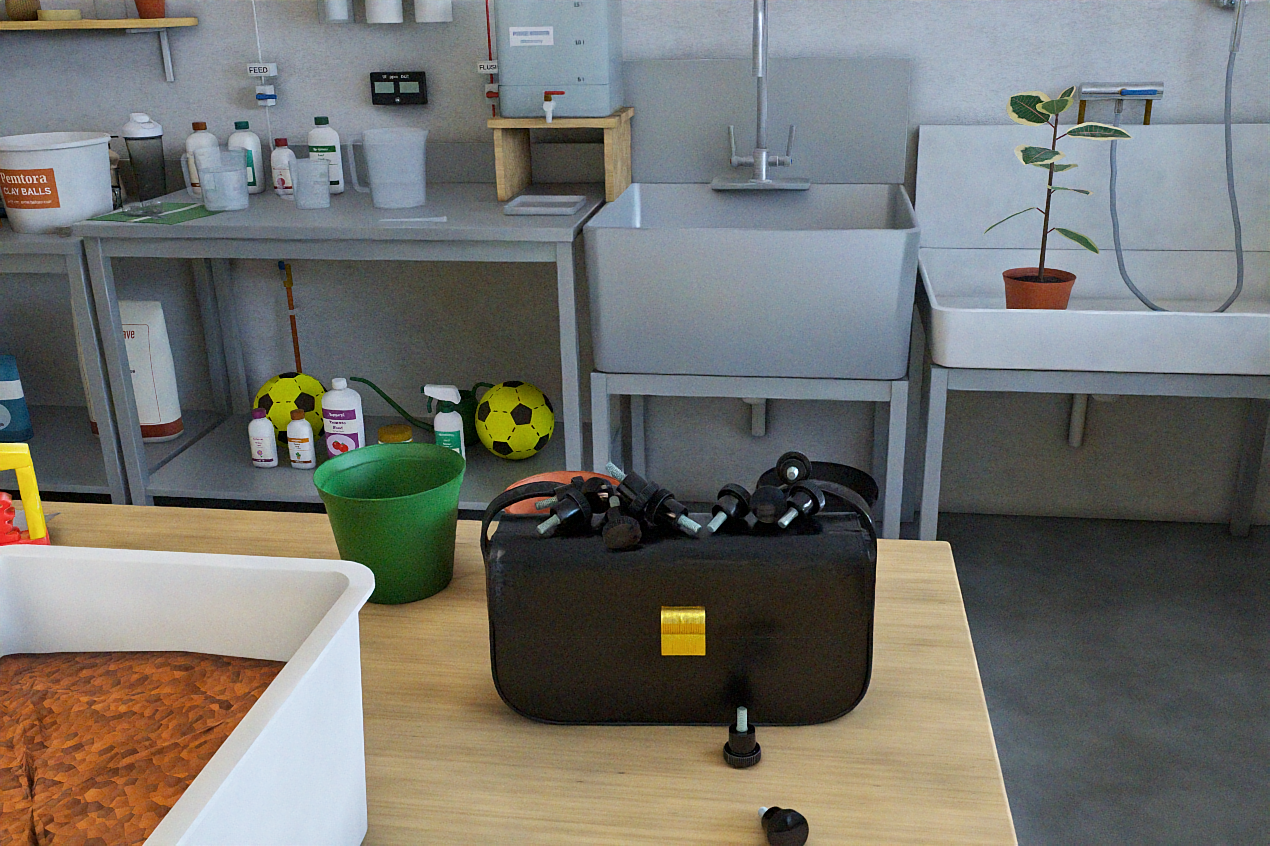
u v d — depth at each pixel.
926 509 2.569
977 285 2.955
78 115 3.190
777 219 2.975
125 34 3.093
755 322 2.464
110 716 0.639
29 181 2.657
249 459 3.016
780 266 2.410
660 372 2.538
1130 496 3.134
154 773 0.593
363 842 0.707
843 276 2.399
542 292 3.174
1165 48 2.746
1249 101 2.760
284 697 0.552
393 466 1.046
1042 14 2.759
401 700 0.849
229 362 3.294
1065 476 3.140
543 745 0.795
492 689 0.861
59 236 2.669
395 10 2.857
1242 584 2.805
